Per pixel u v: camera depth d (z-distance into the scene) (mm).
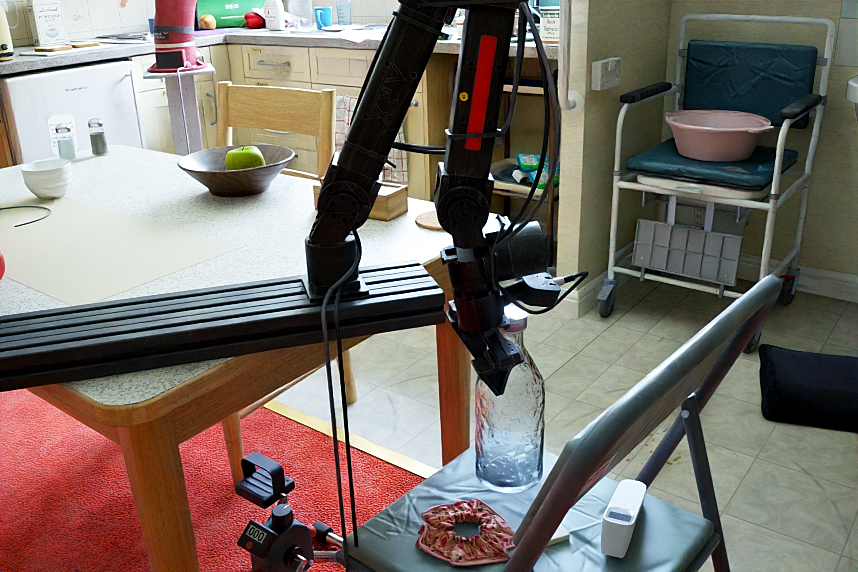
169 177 1636
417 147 939
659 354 2409
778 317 2623
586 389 2229
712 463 1884
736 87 2630
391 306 909
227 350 869
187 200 1469
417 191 3014
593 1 2313
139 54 3065
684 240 2451
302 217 1347
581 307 2666
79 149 2930
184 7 2644
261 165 1469
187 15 2658
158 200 1476
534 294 961
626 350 2440
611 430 614
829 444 1935
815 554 1579
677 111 2583
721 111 2579
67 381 828
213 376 853
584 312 2695
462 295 940
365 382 2305
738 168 2316
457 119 852
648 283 2928
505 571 715
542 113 3248
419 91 2853
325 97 1878
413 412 2145
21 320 892
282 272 1110
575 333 2561
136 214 1396
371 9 3599
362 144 855
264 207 1409
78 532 1715
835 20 2480
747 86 2606
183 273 1118
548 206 2744
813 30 2530
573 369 2339
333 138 1913
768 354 2184
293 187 1529
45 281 1104
